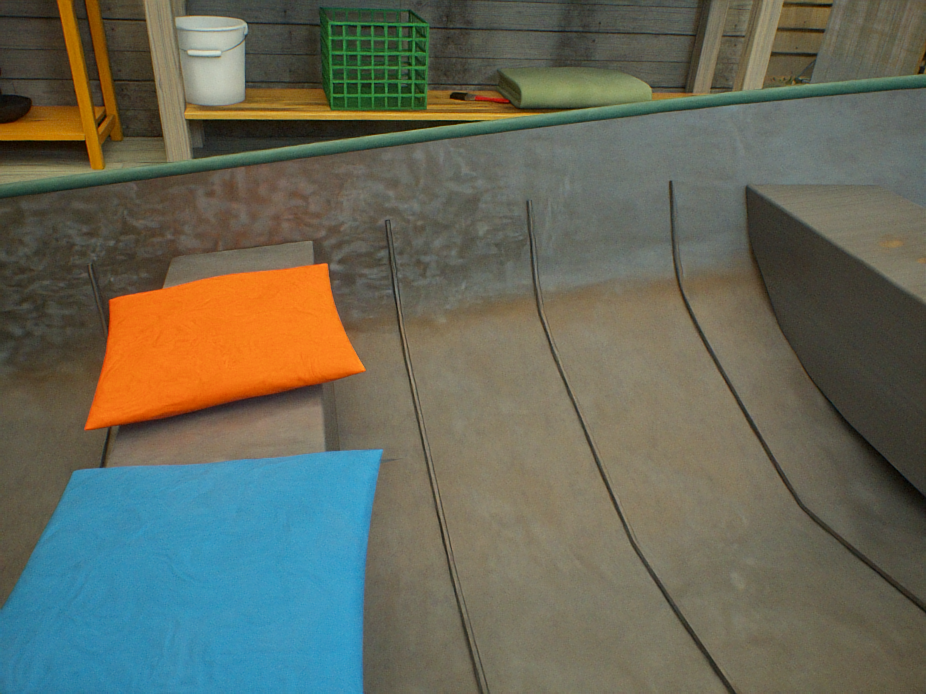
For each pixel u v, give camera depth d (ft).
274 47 9.344
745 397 4.626
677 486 4.228
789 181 5.025
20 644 2.181
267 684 2.046
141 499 2.683
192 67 8.073
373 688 3.265
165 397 3.309
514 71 9.335
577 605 3.600
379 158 4.949
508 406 4.725
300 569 2.354
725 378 4.711
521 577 3.815
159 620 2.204
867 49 12.648
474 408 4.731
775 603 3.448
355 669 2.128
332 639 2.168
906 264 3.964
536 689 3.172
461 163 5.017
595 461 4.381
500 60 9.936
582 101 8.871
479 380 4.901
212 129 9.707
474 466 4.401
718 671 3.104
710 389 4.693
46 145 9.123
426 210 5.077
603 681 3.169
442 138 4.950
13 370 4.958
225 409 3.442
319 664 2.095
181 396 3.320
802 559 3.702
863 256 4.068
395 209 5.054
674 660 3.222
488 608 3.642
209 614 2.212
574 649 3.351
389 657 3.416
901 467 3.956
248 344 3.528
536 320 5.193
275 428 3.303
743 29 10.330
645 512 4.112
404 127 10.154
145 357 3.498
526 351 5.051
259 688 2.038
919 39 11.417
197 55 7.935
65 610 2.262
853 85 4.833
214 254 4.901
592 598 3.632
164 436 3.296
